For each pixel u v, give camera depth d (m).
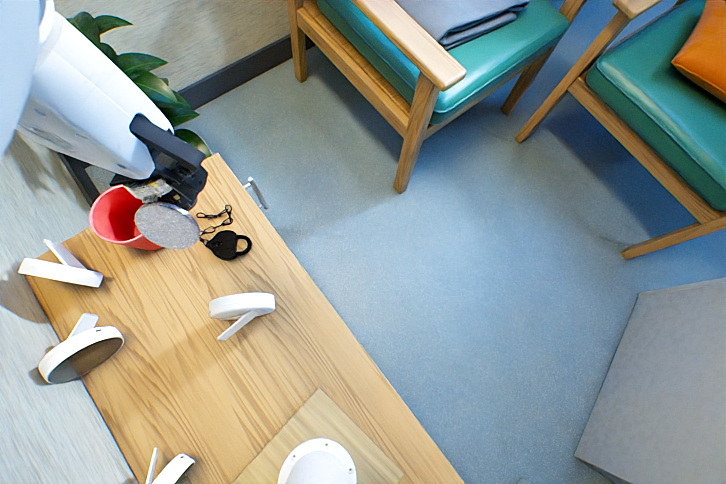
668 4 1.704
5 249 0.614
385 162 1.322
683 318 1.002
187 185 0.295
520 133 1.358
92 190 1.157
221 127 1.314
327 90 1.399
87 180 1.177
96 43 0.690
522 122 1.425
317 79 1.411
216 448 0.557
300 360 0.605
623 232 1.310
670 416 0.861
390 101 0.984
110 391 0.569
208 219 0.654
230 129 1.314
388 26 0.740
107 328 0.539
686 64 0.876
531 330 1.175
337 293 1.163
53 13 0.167
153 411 0.565
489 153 1.369
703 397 0.814
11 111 0.056
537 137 1.409
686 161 0.919
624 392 1.036
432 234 1.250
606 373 1.151
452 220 1.272
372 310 1.155
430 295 1.184
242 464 0.553
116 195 0.583
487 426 1.076
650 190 1.375
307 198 1.255
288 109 1.359
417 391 1.091
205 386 0.582
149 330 0.601
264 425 0.571
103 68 0.188
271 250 0.659
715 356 0.847
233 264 0.646
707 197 0.926
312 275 1.174
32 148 0.985
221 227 0.665
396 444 0.578
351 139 1.340
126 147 0.215
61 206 0.913
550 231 1.289
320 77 1.415
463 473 1.033
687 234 1.040
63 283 0.613
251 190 1.248
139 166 0.231
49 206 0.856
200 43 1.144
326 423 0.571
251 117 1.336
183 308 0.616
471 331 1.159
